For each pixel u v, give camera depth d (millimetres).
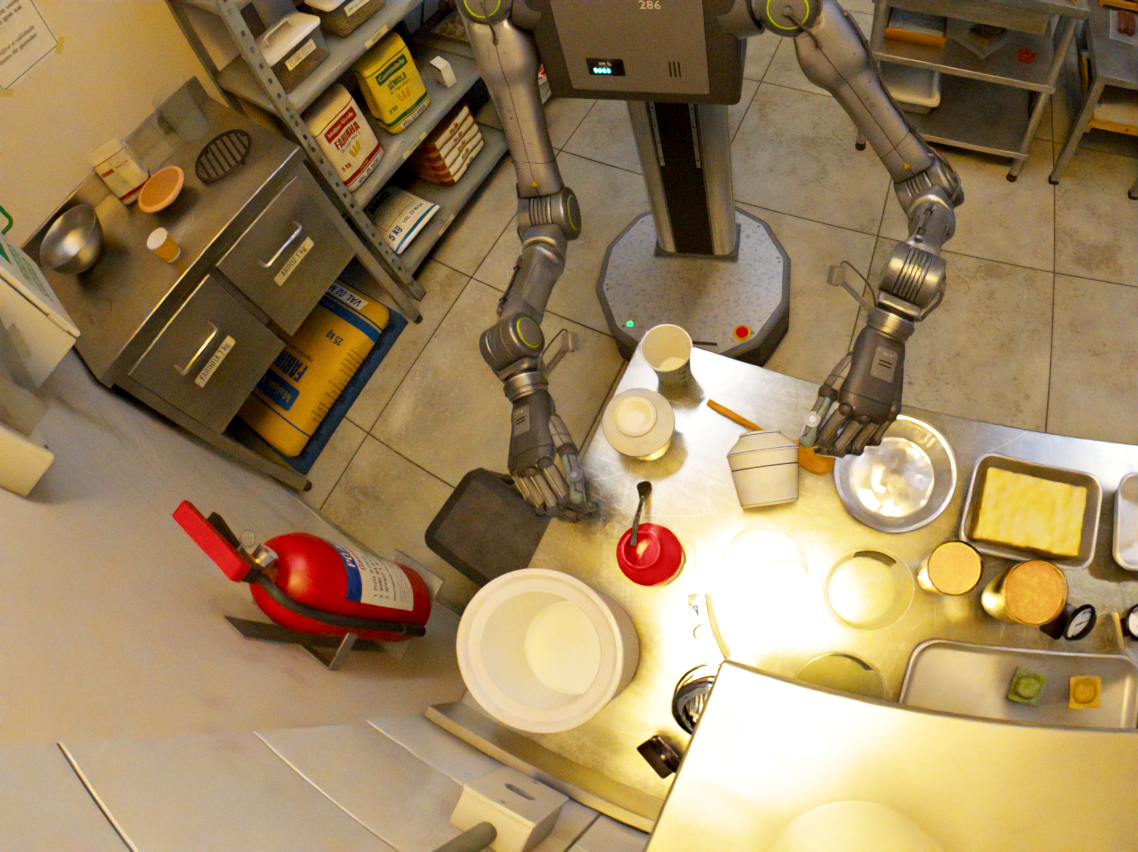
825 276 2027
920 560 693
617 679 455
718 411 884
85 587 246
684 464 821
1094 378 1657
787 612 645
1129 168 2326
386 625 533
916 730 230
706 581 681
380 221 1914
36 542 240
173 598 343
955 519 737
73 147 1023
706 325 1632
